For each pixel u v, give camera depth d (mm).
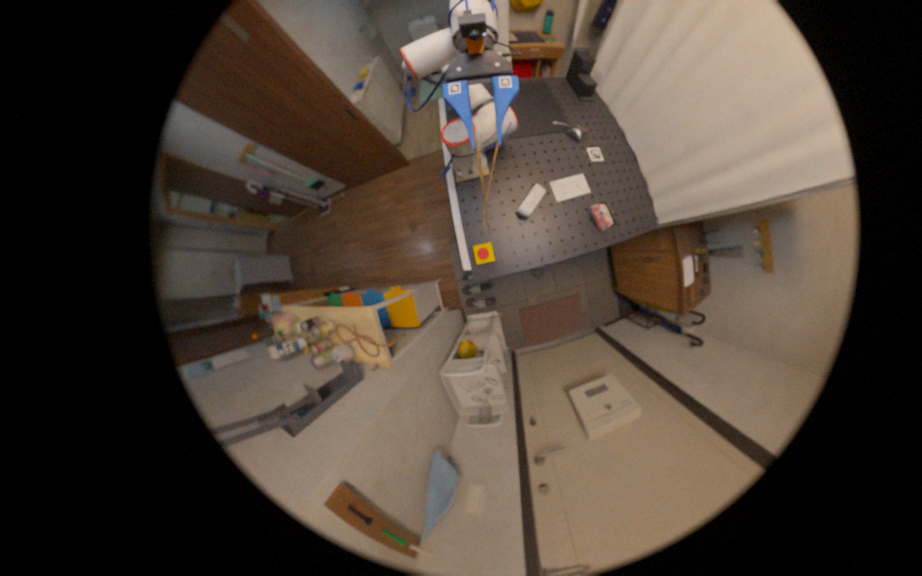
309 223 1516
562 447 373
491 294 1403
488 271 620
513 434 479
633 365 736
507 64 176
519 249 630
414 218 1498
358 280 1418
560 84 750
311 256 1453
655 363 615
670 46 231
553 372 973
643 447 219
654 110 460
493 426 544
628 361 794
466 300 1352
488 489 197
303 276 1414
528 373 1030
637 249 950
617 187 660
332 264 1440
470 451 387
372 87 962
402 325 912
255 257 853
